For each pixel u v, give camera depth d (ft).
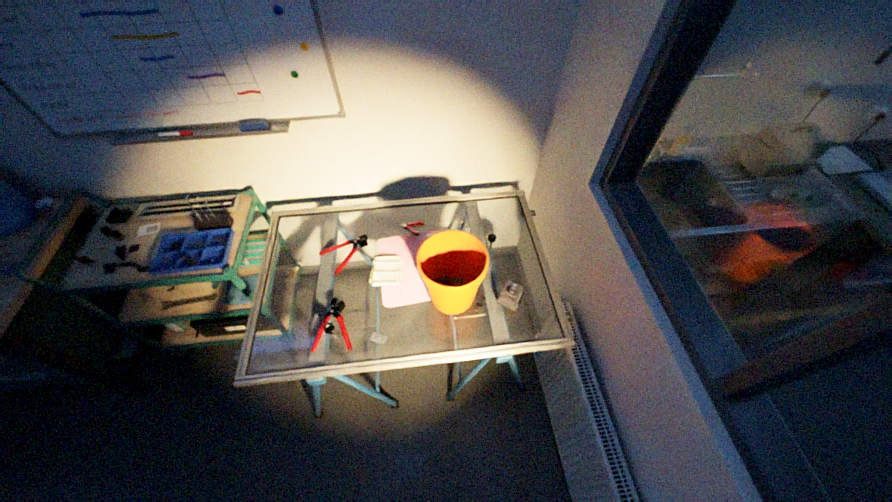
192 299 5.784
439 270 4.926
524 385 6.667
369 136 5.425
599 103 4.053
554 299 4.879
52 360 4.980
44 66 4.048
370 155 5.712
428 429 6.249
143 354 6.983
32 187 5.371
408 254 5.341
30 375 5.097
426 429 6.248
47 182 5.336
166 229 5.338
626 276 3.850
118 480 5.734
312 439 6.135
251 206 5.610
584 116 4.438
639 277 3.707
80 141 4.883
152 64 4.190
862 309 1.857
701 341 3.140
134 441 6.075
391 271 5.125
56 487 5.659
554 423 5.762
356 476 5.820
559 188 5.453
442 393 6.612
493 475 5.847
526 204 5.935
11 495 5.582
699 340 3.146
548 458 5.999
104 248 5.117
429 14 4.182
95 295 5.917
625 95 3.547
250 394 6.564
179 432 6.170
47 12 3.650
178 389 6.599
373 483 5.765
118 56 4.073
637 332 3.742
